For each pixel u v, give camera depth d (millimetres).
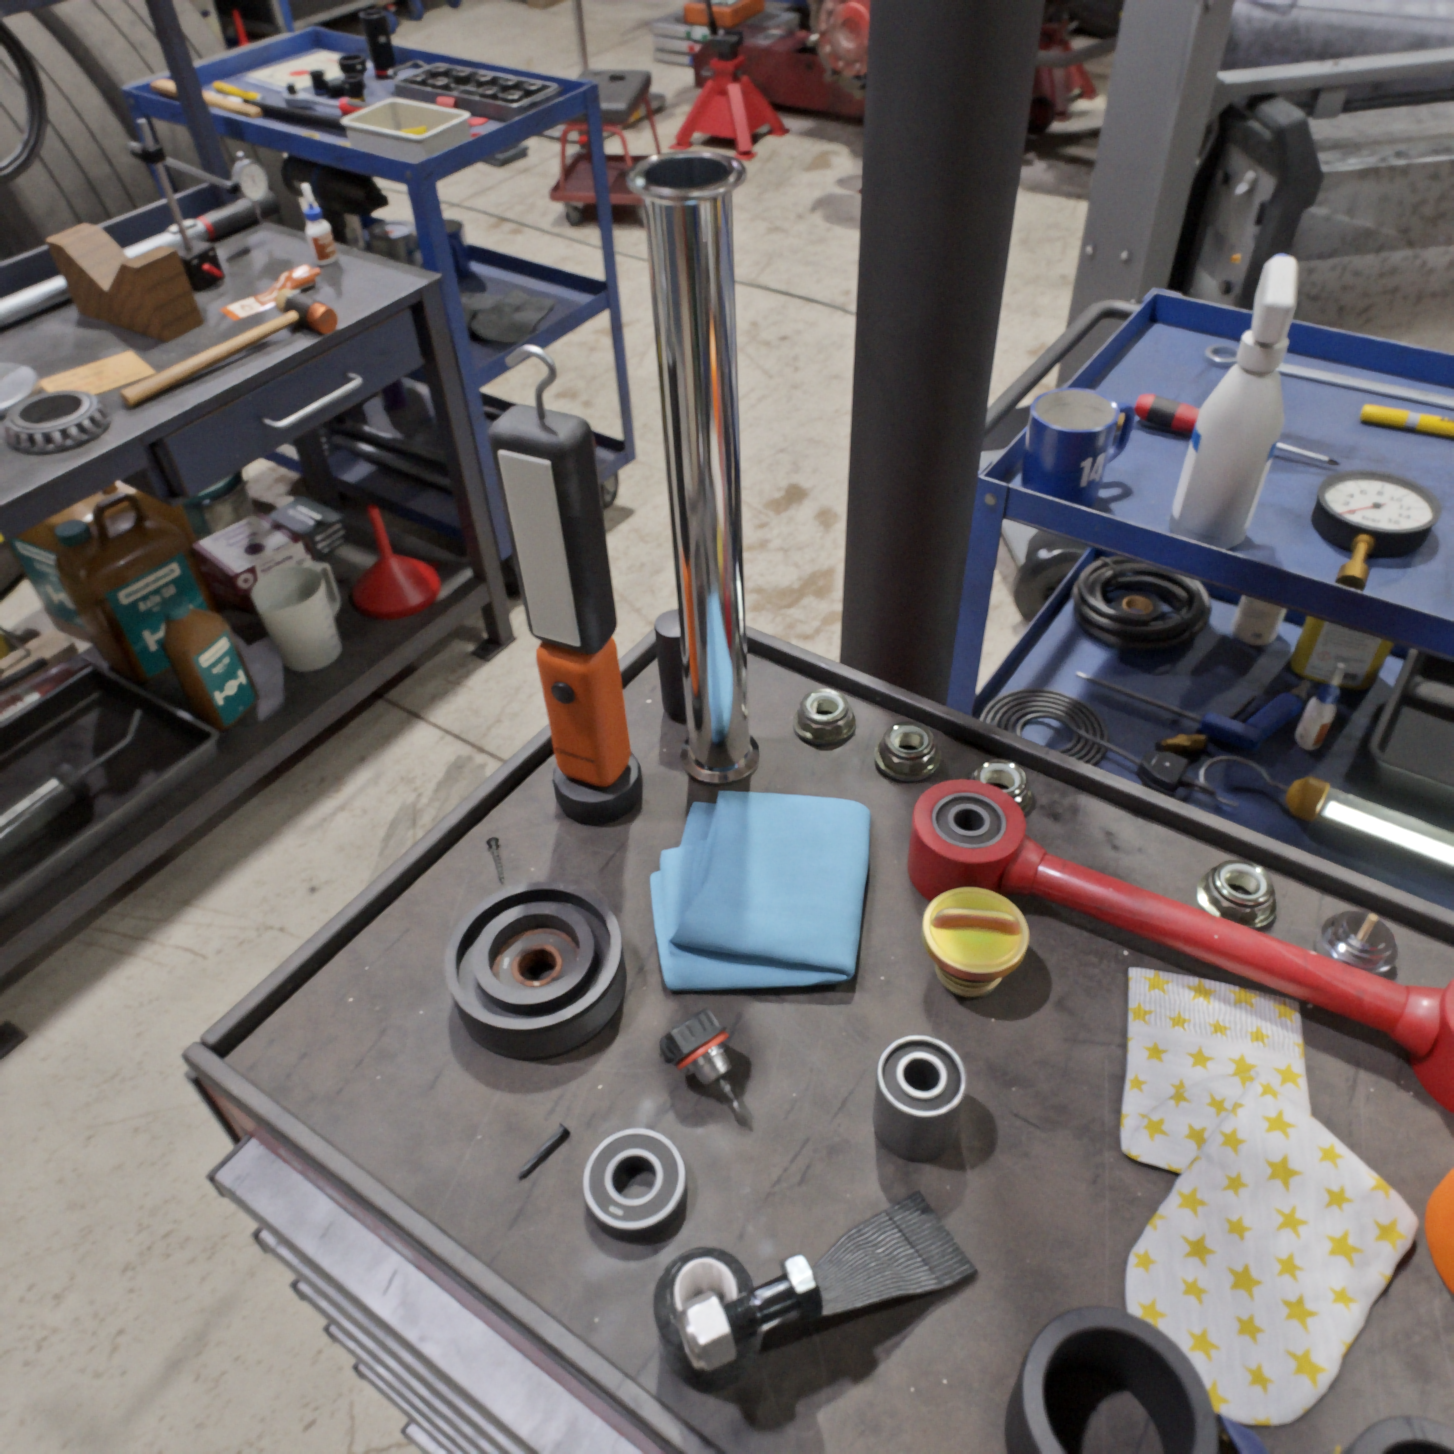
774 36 4533
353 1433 1376
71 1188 1601
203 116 1941
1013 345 3193
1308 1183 520
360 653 2112
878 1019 599
